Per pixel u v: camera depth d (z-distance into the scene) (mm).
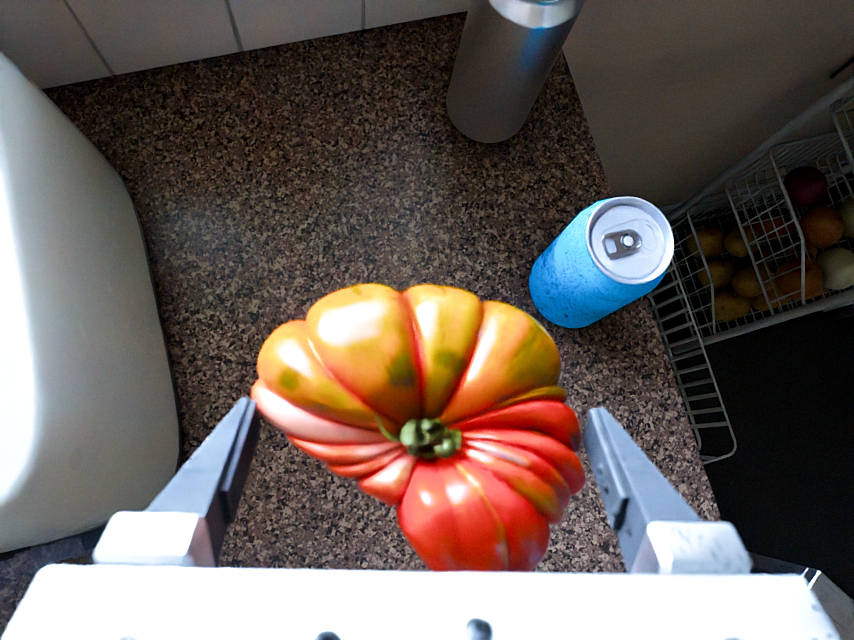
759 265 1349
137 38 463
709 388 1458
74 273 318
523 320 175
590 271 386
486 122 479
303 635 104
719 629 108
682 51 731
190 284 472
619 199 388
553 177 520
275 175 495
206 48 494
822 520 1427
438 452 164
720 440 1437
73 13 425
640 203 391
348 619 106
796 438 1457
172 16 451
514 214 510
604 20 624
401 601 110
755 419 1456
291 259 484
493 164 516
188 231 480
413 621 107
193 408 456
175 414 434
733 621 109
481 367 163
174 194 484
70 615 104
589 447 174
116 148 486
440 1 517
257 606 108
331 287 483
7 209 281
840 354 1509
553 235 510
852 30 797
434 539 156
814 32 774
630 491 148
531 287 483
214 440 155
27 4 405
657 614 110
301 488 453
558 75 538
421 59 527
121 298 378
